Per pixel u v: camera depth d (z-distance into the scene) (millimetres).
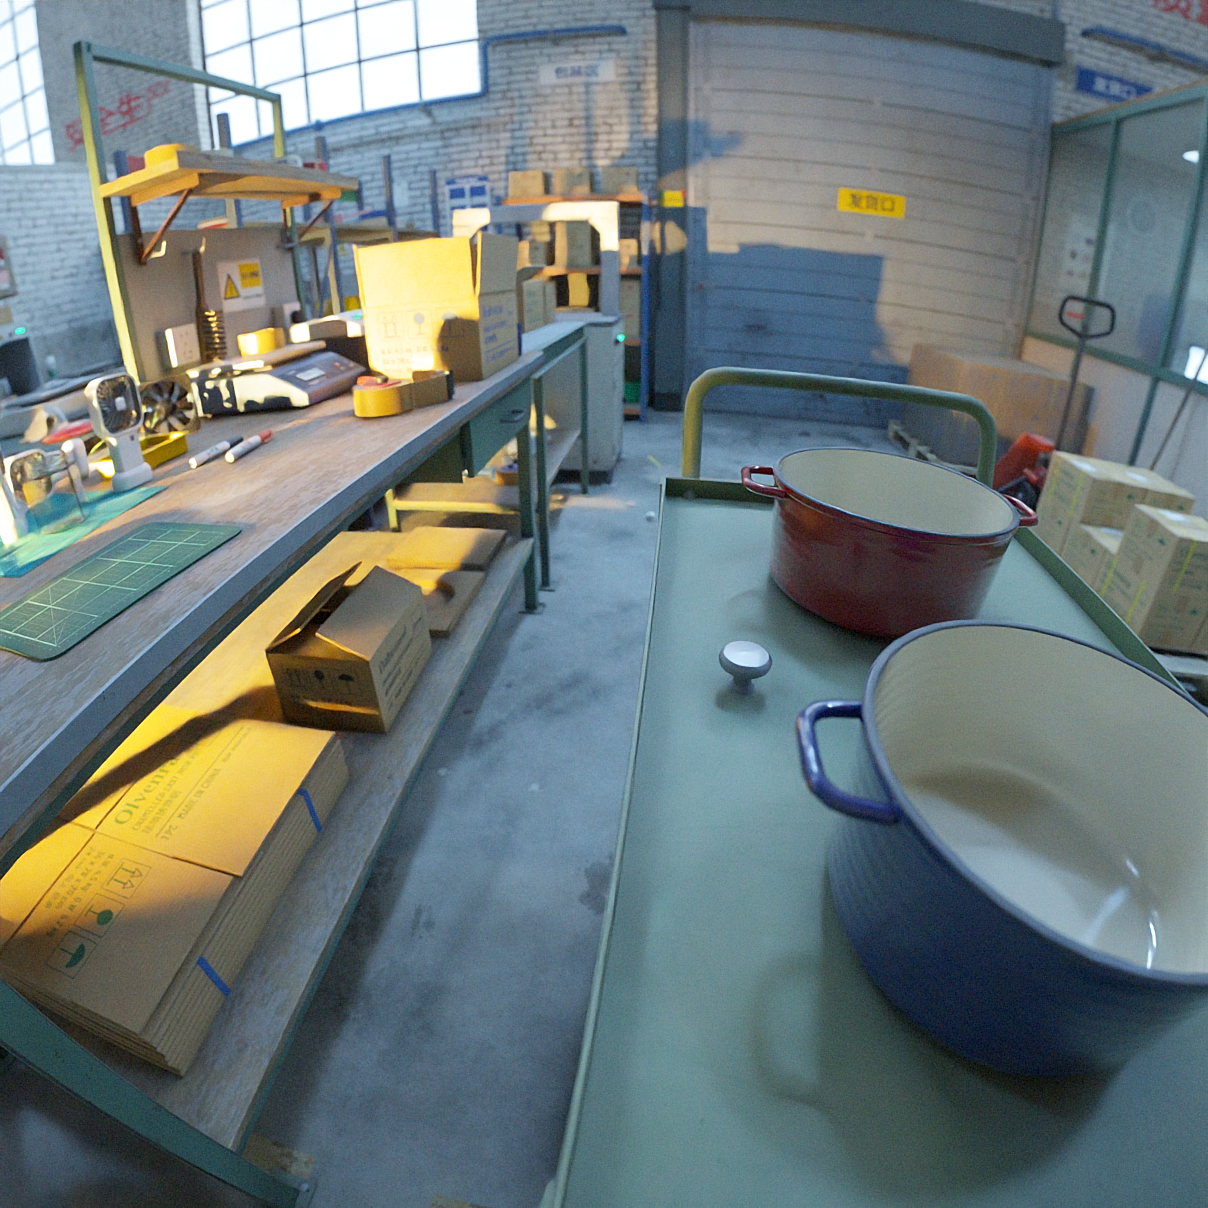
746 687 456
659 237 3944
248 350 1283
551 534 2698
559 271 3856
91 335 3594
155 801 925
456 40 3502
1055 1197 162
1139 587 1600
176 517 697
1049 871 294
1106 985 152
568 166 3868
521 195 3642
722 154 3554
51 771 354
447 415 1042
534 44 3360
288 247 1566
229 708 1309
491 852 1317
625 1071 239
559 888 1235
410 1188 756
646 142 3669
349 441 928
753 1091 227
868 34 2864
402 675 1295
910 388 713
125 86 3733
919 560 446
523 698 1759
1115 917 261
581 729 1642
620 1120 221
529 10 3210
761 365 4374
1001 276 3521
